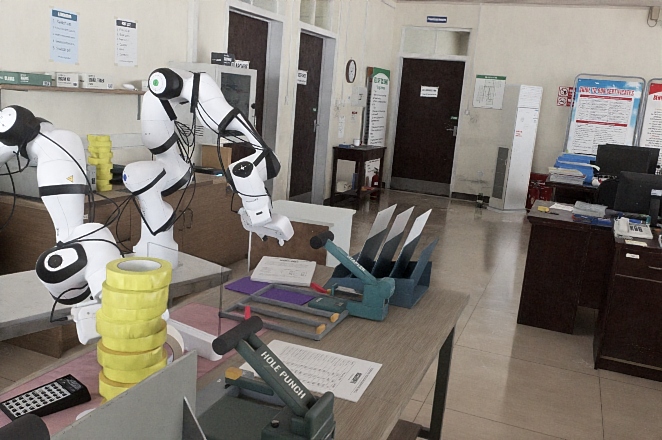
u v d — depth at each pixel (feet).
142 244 7.097
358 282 6.477
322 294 6.366
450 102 30.286
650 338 10.861
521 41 28.126
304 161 23.915
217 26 16.081
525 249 20.590
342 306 6.040
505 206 27.293
